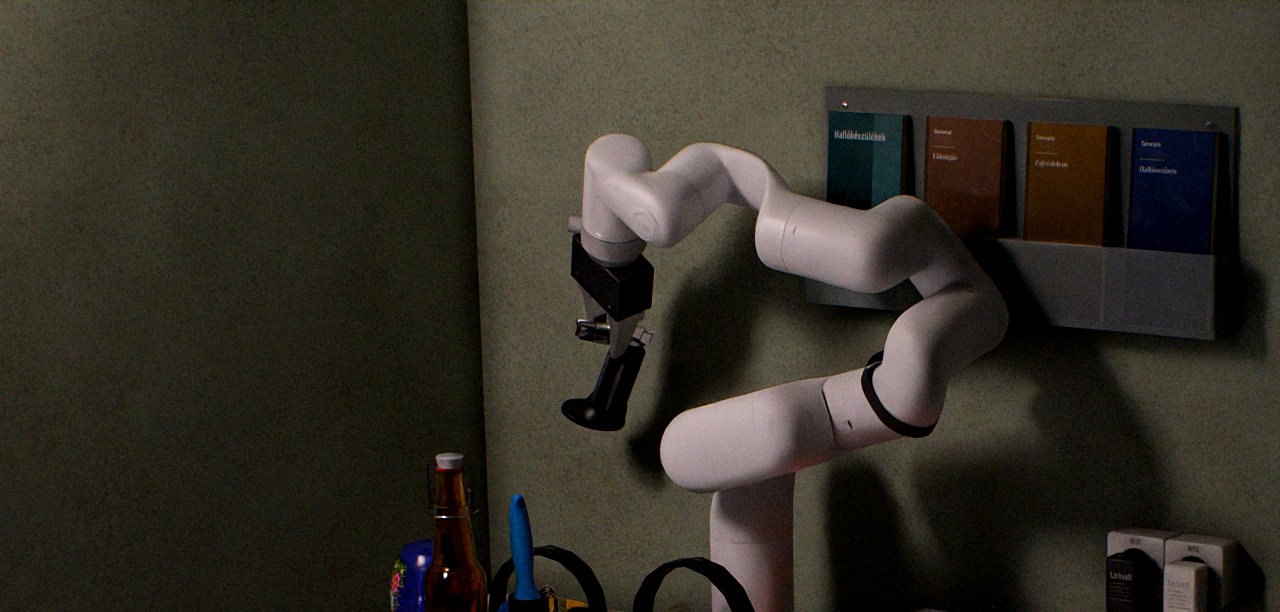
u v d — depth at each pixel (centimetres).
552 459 411.8
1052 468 371.7
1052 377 369.1
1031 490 373.9
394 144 395.6
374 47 390.4
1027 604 377.6
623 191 365.6
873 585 388.9
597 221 371.6
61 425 356.2
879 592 388.7
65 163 351.9
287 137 379.9
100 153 355.9
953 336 351.2
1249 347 354.7
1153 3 352.0
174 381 369.7
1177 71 352.2
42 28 346.8
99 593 364.2
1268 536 358.5
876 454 384.6
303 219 383.9
